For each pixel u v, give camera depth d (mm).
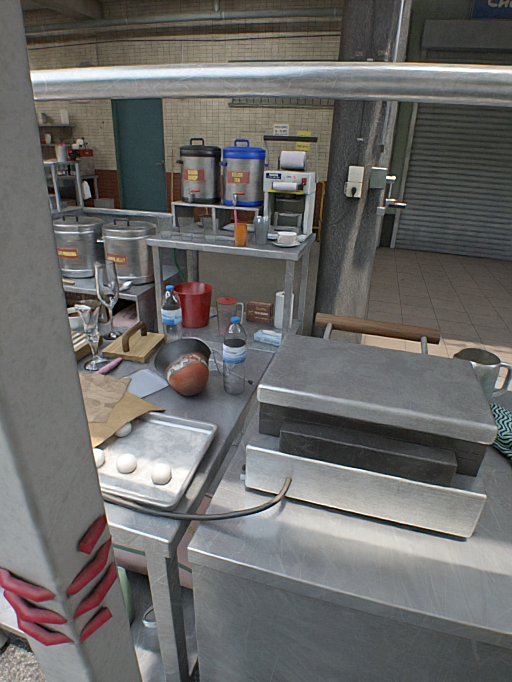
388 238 6139
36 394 144
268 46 5502
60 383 155
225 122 6083
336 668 588
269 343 2450
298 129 5850
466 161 5410
